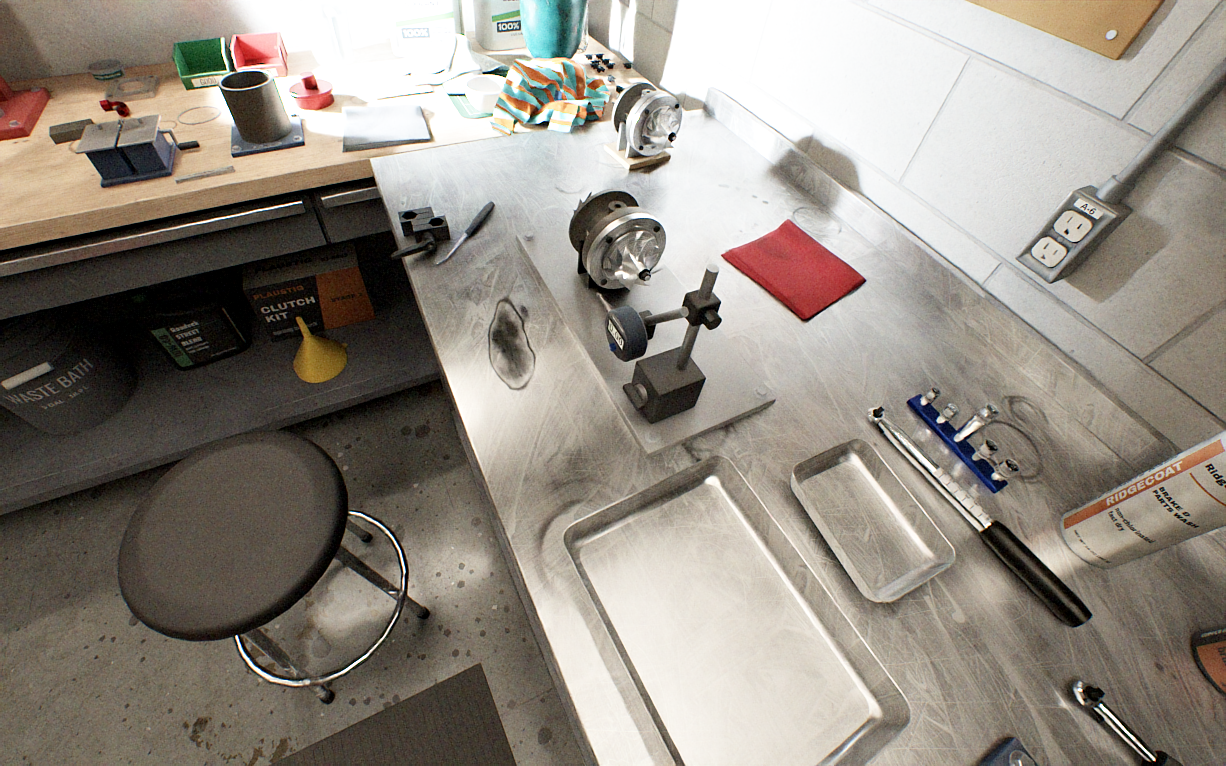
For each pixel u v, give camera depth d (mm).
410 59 1184
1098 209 526
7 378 1044
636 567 457
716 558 468
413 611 1162
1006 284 680
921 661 423
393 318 1591
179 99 1013
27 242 742
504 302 667
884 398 617
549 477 512
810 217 869
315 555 727
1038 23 549
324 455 836
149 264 883
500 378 586
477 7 1245
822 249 778
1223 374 499
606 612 429
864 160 827
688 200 865
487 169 876
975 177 676
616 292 680
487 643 1199
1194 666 431
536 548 464
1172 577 488
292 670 916
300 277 1369
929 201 747
